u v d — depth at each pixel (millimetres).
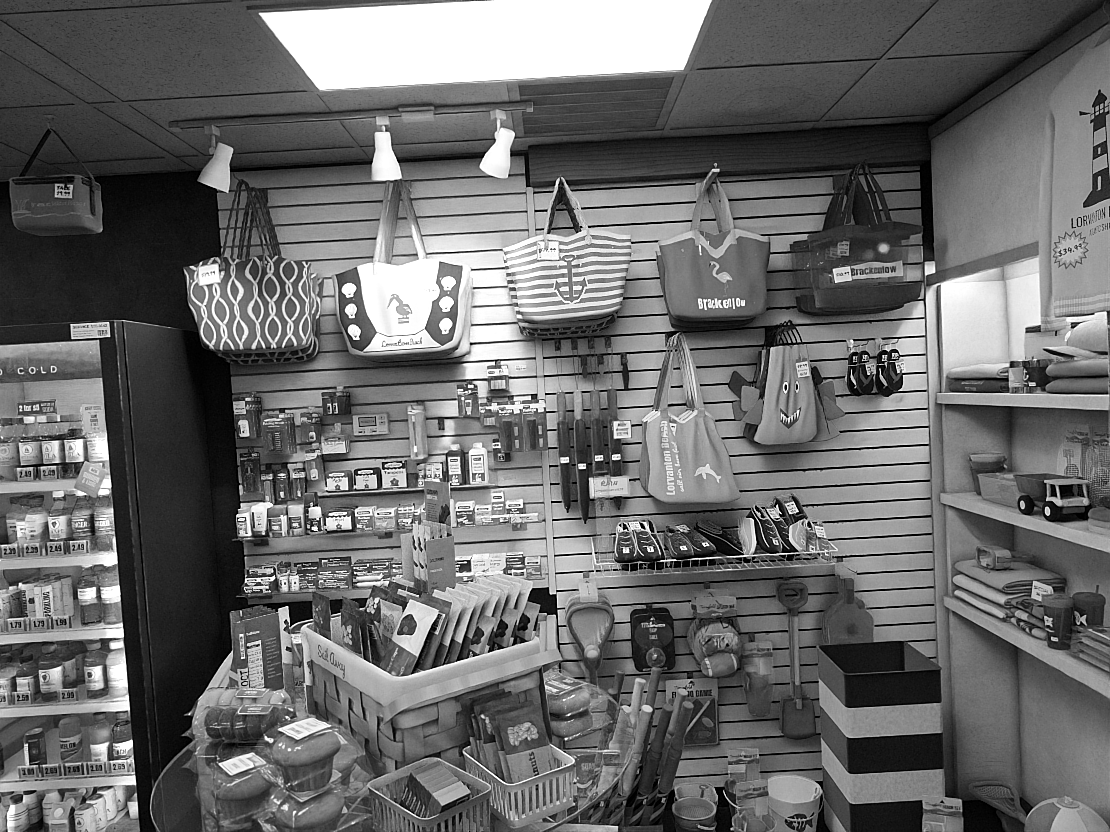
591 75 2595
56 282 3433
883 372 3339
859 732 3033
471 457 3346
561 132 3196
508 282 3266
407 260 3418
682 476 3163
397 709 1157
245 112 2787
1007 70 2800
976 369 3155
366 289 3106
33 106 2613
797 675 3393
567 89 2742
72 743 3040
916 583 3495
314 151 3243
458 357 3347
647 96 2859
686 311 3160
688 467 3166
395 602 1423
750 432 3299
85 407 2781
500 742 1178
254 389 3440
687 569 3232
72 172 3353
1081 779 3076
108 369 2765
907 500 3491
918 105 3121
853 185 3134
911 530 3484
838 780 3170
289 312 3149
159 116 2779
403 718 1197
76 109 2676
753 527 3220
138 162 3269
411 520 3344
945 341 3401
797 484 3472
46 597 2938
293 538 3471
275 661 1510
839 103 3025
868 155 3329
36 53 2244
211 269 3145
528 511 3471
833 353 3447
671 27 2285
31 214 2637
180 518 3148
